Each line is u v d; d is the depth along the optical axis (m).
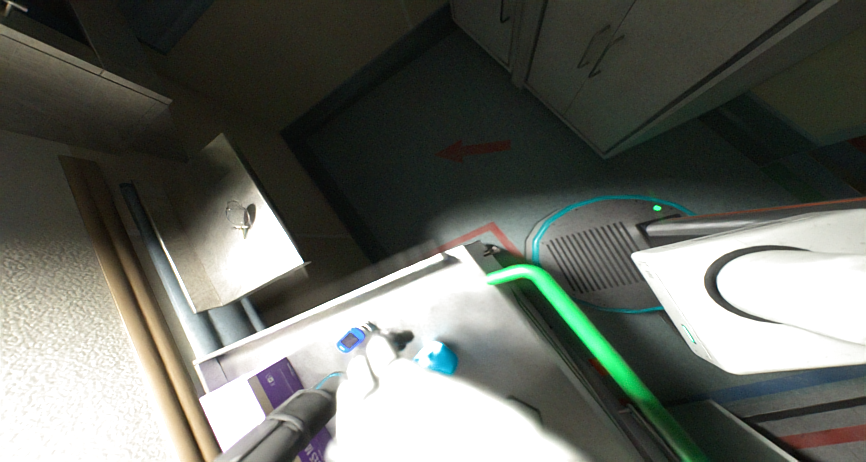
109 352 0.373
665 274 0.380
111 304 0.410
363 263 1.230
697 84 0.543
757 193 0.900
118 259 0.455
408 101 1.352
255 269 0.476
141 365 0.388
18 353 0.313
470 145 1.238
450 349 0.291
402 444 0.102
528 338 0.264
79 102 0.463
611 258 0.822
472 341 0.283
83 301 0.388
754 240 0.345
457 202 1.254
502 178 1.186
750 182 0.906
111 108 0.495
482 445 0.091
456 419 0.100
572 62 0.779
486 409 0.102
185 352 0.445
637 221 0.801
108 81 0.452
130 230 0.505
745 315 0.345
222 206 0.509
